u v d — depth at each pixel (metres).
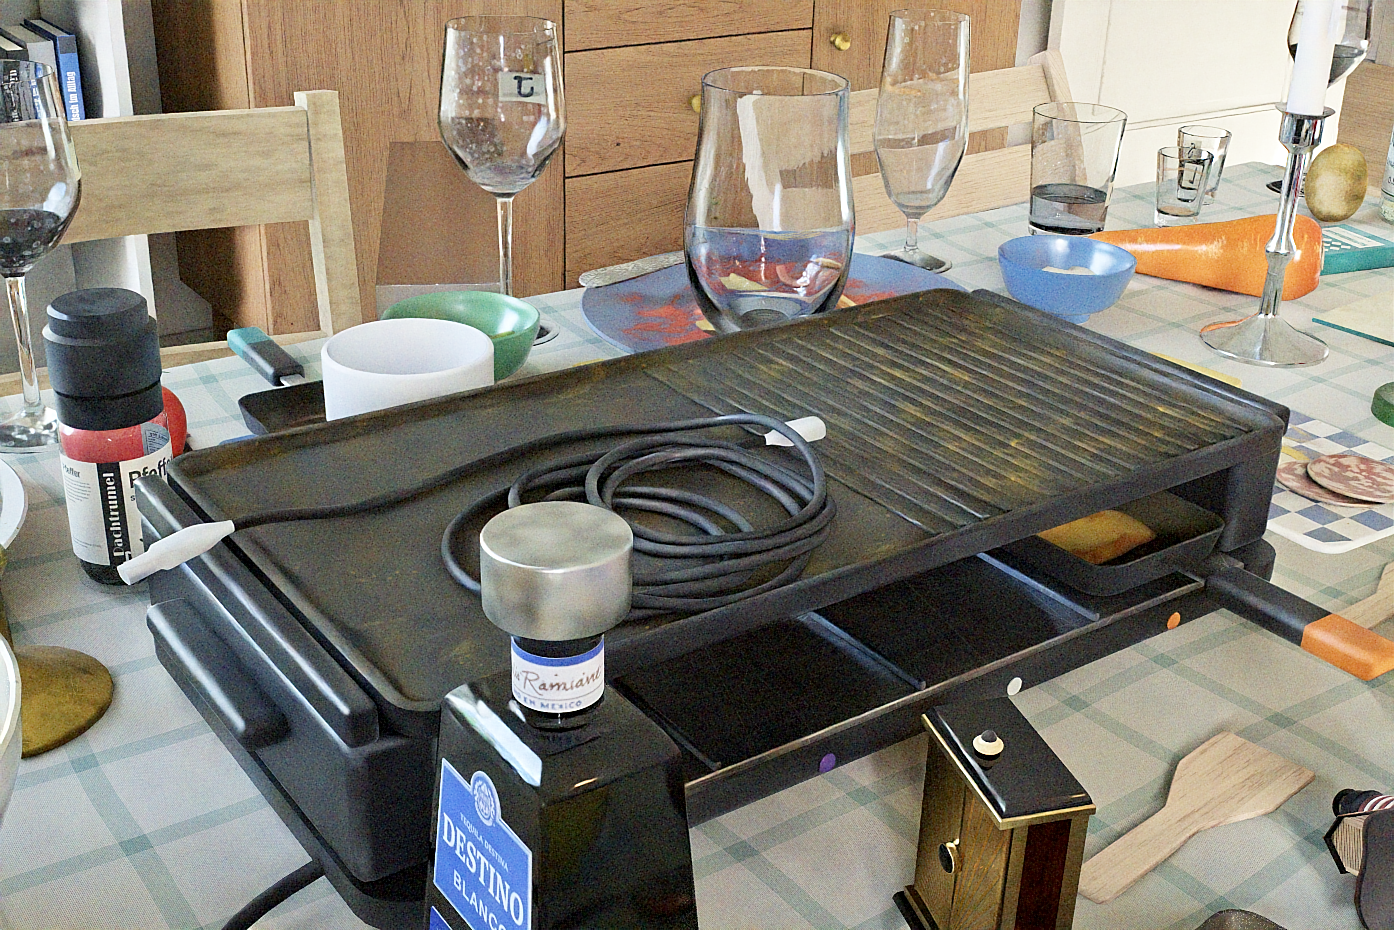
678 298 1.135
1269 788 0.639
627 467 0.653
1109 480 0.665
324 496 0.645
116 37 2.324
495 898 0.457
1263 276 1.176
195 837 0.599
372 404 0.762
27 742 0.641
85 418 0.721
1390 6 6.137
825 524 0.618
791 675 0.645
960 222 1.347
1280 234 1.074
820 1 2.957
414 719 0.502
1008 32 3.257
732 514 0.631
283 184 1.329
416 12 2.513
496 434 0.705
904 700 0.633
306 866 0.546
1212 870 0.598
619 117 2.796
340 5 2.439
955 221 1.348
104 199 1.276
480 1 2.569
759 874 0.589
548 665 0.437
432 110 2.588
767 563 0.588
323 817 0.538
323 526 0.622
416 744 0.516
